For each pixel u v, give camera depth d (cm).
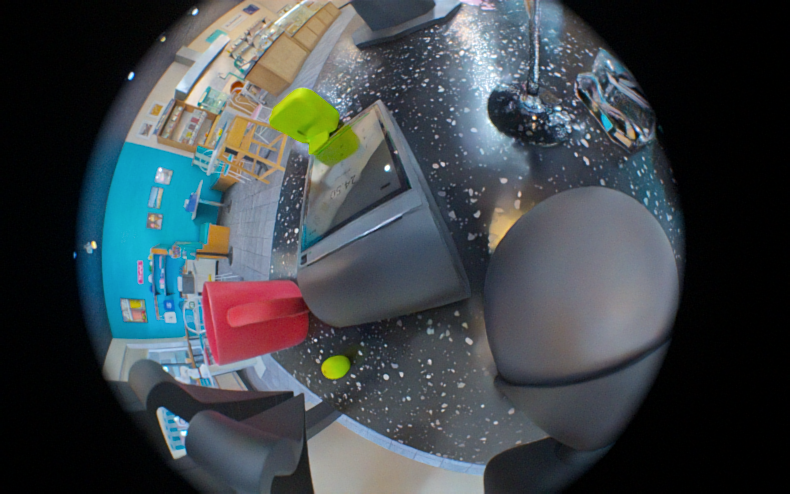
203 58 129.8
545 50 6.1
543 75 7.1
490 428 7.8
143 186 154.2
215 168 276.1
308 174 14.1
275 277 21.9
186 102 168.8
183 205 254.6
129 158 100.3
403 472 11.1
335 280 8.6
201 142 244.5
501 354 5.5
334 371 12.4
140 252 164.3
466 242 10.8
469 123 11.0
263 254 181.8
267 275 173.2
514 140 9.3
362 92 17.1
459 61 11.2
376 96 15.9
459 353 10.2
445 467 62.2
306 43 216.9
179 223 250.9
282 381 154.0
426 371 11.1
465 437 8.5
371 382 13.3
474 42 10.2
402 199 7.3
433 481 9.2
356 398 13.9
